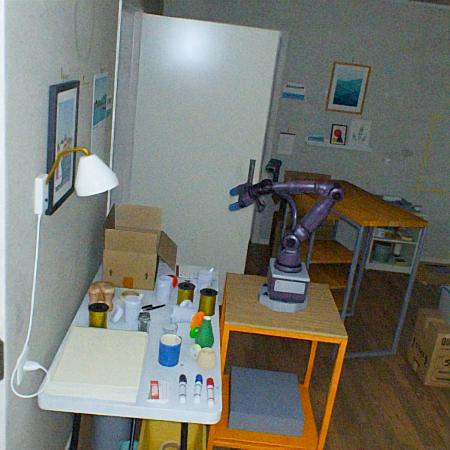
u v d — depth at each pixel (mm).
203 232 3887
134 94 3600
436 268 5457
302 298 2426
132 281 2522
